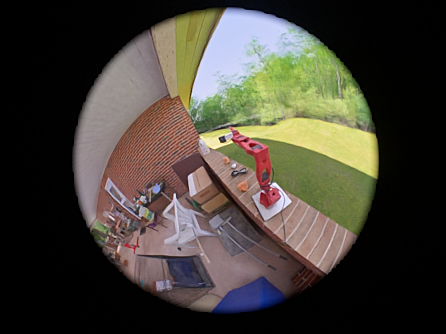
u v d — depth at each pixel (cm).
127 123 51.6
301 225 11.6
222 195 89.4
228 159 71.8
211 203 85.3
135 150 90.3
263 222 23.1
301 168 117.4
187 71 57.6
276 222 20.0
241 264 28.8
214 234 74.7
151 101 72.8
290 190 99.3
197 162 140.1
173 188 170.9
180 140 149.5
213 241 70.9
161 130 118.9
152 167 128.3
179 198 183.4
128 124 56.4
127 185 81.5
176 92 89.8
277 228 17.5
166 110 107.8
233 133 41.2
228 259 39.6
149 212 84.7
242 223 62.4
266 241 48.3
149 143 110.7
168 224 109.2
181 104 120.0
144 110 73.9
